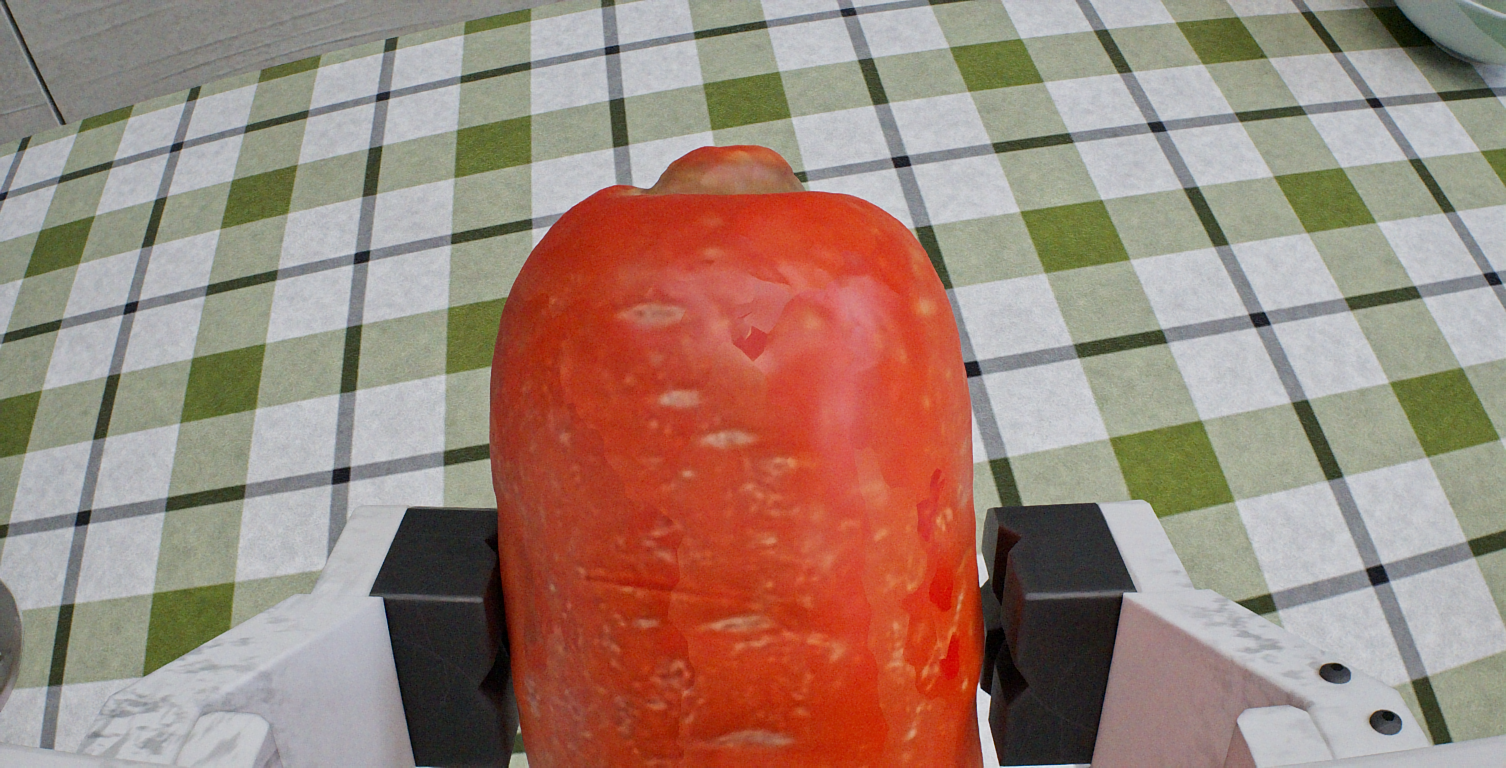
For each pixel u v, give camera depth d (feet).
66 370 1.477
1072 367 1.311
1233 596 1.119
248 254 1.569
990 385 1.308
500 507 0.326
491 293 1.469
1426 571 1.103
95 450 1.384
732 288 0.286
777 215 0.298
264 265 1.551
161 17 2.150
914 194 1.500
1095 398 1.283
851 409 0.288
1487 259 1.346
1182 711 0.302
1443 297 1.317
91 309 1.545
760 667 0.289
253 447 1.360
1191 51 1.636
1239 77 1.593
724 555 0.285
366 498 1.299
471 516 0.356
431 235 1.546
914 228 1.463
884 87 1.636
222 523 1.296
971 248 1.434
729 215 0.298
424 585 0.323
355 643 0.310
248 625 0.300
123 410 1.420
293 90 1.797
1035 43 1.671
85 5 2.091
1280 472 1.198
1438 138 1.488
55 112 2.265
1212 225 1.422
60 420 1.422
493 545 0.349
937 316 0.317
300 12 2.205
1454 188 1.427
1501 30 1.413
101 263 1.603
